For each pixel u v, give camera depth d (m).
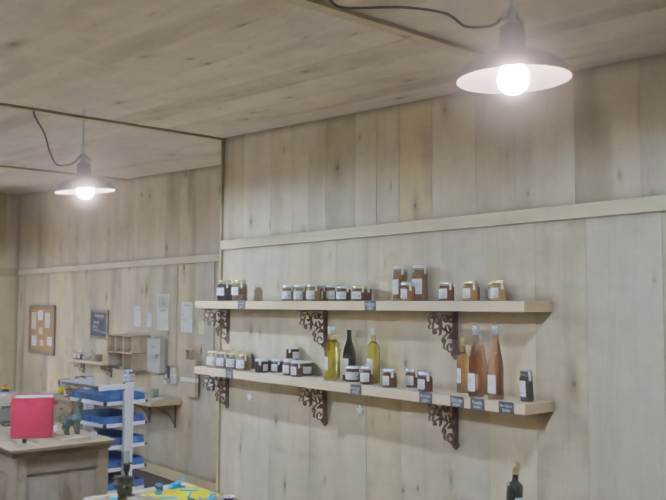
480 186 4.114
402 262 4.506
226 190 5.893
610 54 3.430
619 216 3.523
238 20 3.152
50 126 5.698
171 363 7.967
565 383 3.687
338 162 4.961
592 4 2.827
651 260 3.402
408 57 3.590
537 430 3.788
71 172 8.442
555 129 3.791
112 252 9.071
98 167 7.939
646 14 2.911
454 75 3.877
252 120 5.205
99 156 7.148
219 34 3.347
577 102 3.708
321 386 4.639
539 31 3.153
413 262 4.443
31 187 10.221
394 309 4.224
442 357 4.252
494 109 4.070
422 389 4.082
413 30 3.194
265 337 5.447
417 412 4.367
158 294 8.222
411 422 4.397
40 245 10.702
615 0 2.779
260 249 5.538
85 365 9.469
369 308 4.360
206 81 4.185
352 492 4.726
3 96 4.735
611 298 3.533
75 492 5.570
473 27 2.499
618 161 3.538
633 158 3.485
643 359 3.408
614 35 3.170
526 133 3.915
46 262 10.518
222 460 5.767
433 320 4.094
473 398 3.795
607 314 3.544
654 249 3.394
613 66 3.578
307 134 5.206
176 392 7.868
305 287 5.088
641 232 3.442
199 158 7.048
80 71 4.064
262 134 5.585
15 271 11.227
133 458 7.025
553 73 2.602
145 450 8.283
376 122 4.720
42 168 8.180
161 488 4.618
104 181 4.898
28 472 5.361
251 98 4.550
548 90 3.830
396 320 4.522
